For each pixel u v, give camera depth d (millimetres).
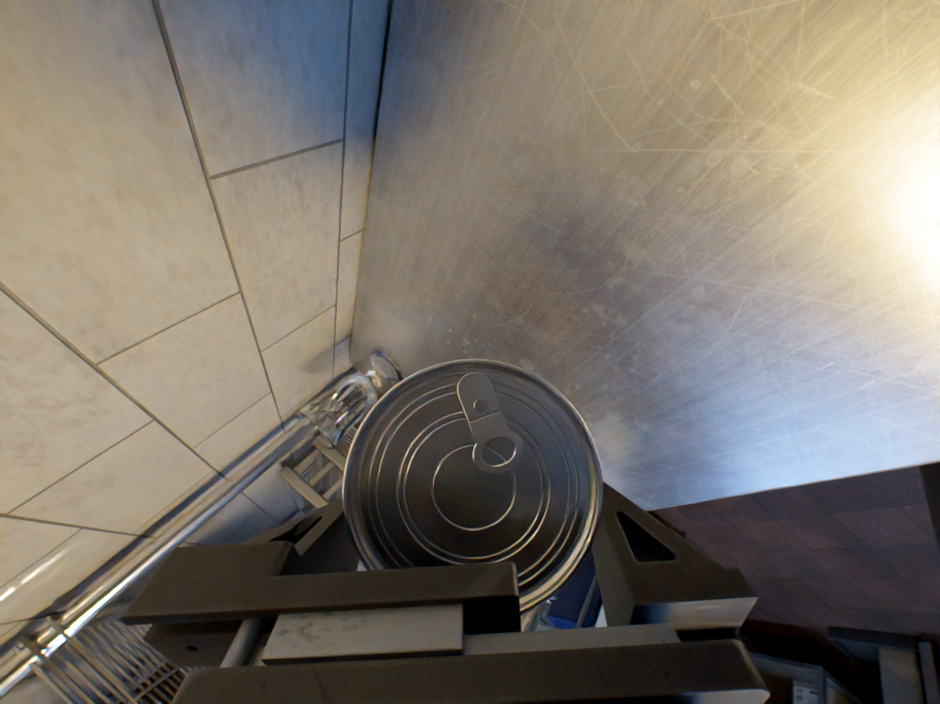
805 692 1705
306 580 79
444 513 118
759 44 135
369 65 228
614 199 198
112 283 194
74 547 334
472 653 71
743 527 1656
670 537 106
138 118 154
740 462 258
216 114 177
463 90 207
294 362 435
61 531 303
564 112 185
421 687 61
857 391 188
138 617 75
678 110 160
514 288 277
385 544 117
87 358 213
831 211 152
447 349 381
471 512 118
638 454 314
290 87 198
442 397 121
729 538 1756
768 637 2093
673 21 144
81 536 331
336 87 220
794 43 130
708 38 141
